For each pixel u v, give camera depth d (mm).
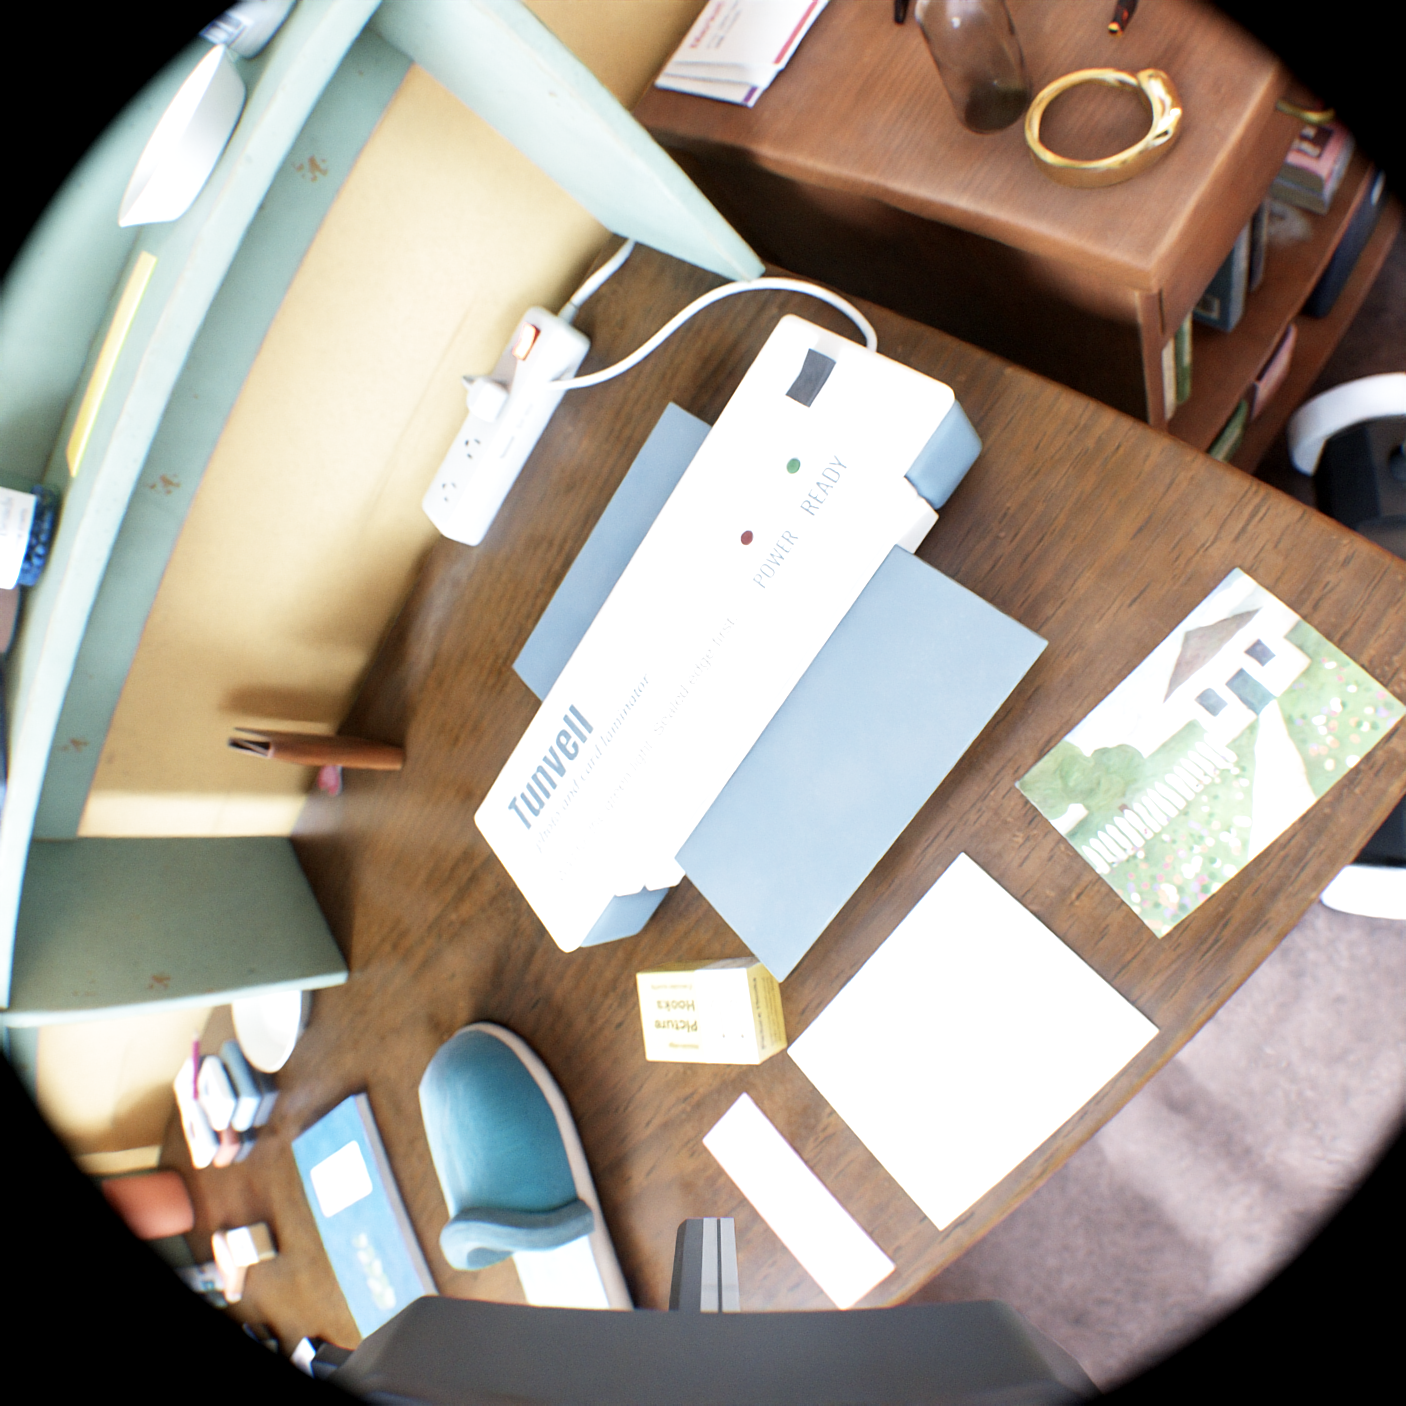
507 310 546
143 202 245
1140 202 283
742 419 348
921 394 298
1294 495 875
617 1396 77
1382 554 253
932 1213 305
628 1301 379
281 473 503
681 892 408
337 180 386
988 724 330
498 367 527
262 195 253
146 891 511
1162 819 284
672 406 427
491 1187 379
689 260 472
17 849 324
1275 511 276
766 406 341
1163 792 285
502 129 421
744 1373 82
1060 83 298
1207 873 272
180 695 542
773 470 333
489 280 522
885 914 343
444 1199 480
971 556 345
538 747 391
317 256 435
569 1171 400
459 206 475
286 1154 604
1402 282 810
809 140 387
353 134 376
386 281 474
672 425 425
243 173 243
